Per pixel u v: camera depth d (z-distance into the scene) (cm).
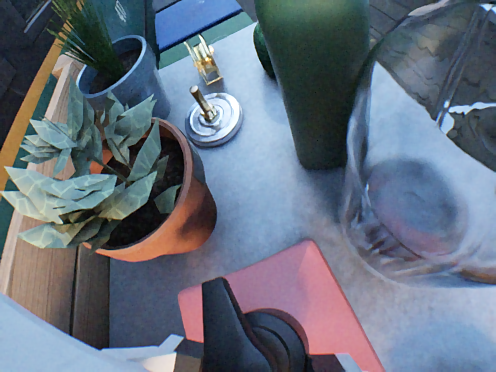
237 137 29.4
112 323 17.0
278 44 13.1
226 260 18.9
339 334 5.2
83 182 14.1
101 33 32.4
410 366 5.8
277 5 12.0
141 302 18.2
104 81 36.3
